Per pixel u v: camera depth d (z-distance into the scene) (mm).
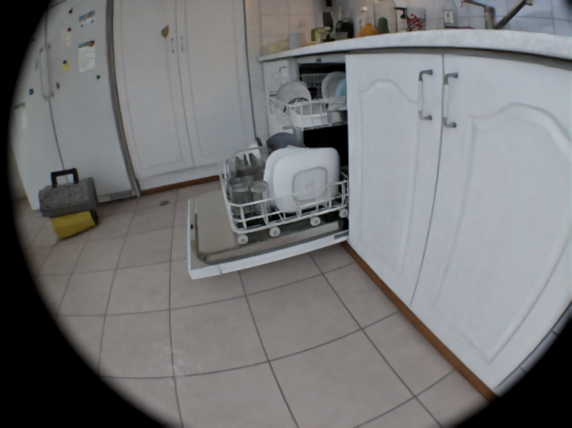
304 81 1381
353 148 882
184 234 1401
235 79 1885
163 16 1527
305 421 477
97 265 1060
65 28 1160
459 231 500
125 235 1358
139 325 765
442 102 495
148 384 522
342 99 913
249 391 575
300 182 968
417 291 659
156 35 1554
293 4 1793
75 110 1397
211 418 458
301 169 946
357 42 677
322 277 1079
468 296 475
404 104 608
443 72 475
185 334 770
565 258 255
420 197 611
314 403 538
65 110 1355
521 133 334
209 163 1996
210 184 2033
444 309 553
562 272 257
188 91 1778
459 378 523
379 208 796
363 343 744
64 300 755
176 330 780
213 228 1039
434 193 565
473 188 453
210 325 827
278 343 766
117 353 603
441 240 556
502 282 386
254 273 1117
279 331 817
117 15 1371
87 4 1185
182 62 1696
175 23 1582
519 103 327
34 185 1335
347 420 471
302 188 984
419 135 580
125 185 1720
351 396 552
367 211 867
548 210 295
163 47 1605
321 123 917
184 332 778
